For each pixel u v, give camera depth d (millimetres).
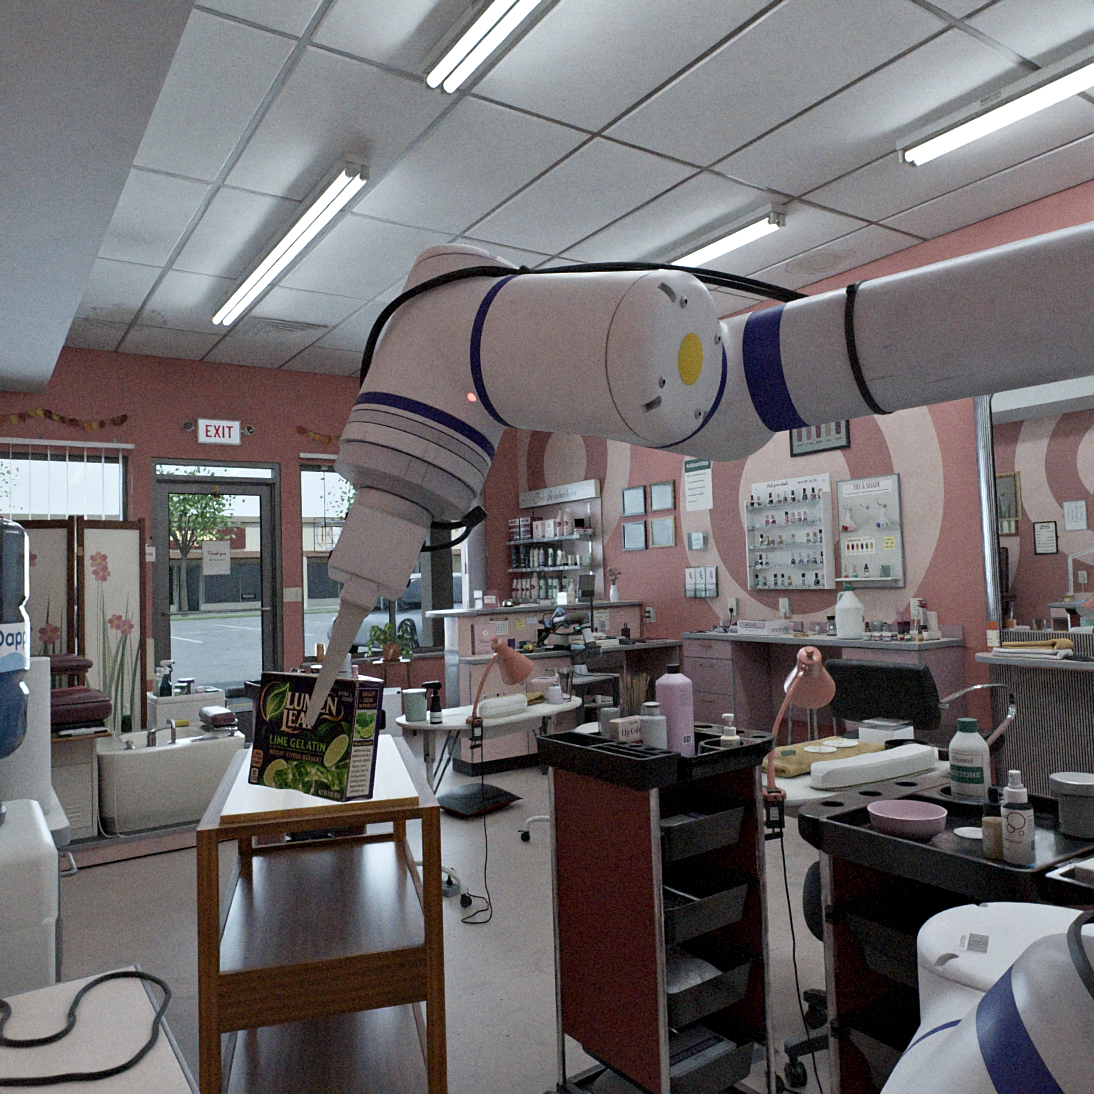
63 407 6407
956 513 4780
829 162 3921
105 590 4964
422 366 558
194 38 2889
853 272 5337
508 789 5263
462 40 2818
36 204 3263
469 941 3060
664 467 6776
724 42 3020
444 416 555
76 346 6427
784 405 579
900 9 2866
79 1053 838
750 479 6034
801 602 5665
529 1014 2533
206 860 1780
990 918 596
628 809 1830
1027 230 4463
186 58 2995
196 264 4893
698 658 5855
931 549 4903
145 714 5101
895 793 1468
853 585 5317
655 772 1759
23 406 6266
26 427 6269
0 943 1034
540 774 5637
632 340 473
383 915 2101
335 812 1882
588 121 3501
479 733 3428
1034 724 4286
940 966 543
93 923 3346
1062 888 1044
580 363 494
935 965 544
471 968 2846
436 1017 1881
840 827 1296
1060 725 4184
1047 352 490
